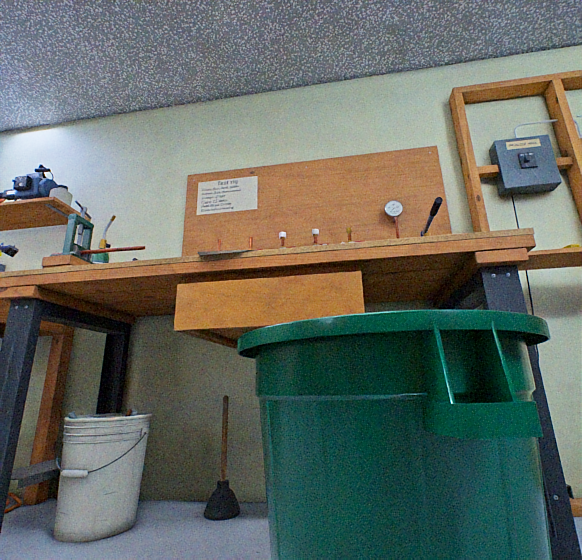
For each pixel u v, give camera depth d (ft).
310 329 1.678
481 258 3.372
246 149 6.656
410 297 5.142
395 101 6.443
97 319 5.167
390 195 5.841
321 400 1.716
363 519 1.535
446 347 1.633
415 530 1.476
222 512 4.269
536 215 5.434
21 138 7.685
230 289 3.723
